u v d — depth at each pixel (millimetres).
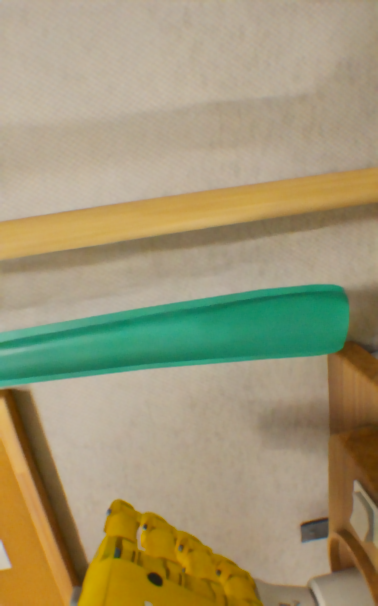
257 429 361
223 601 146
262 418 358
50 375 266
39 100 257
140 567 133
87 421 335
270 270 315
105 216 226
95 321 257
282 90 275
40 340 265
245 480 377
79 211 229
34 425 329
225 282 313
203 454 361
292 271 318
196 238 299
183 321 270
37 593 371
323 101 281
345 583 256
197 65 263
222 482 374
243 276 314
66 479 350
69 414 330
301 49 269
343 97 282
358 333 344
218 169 286
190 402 342
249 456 369
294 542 412
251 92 273
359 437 261
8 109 256
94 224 226
